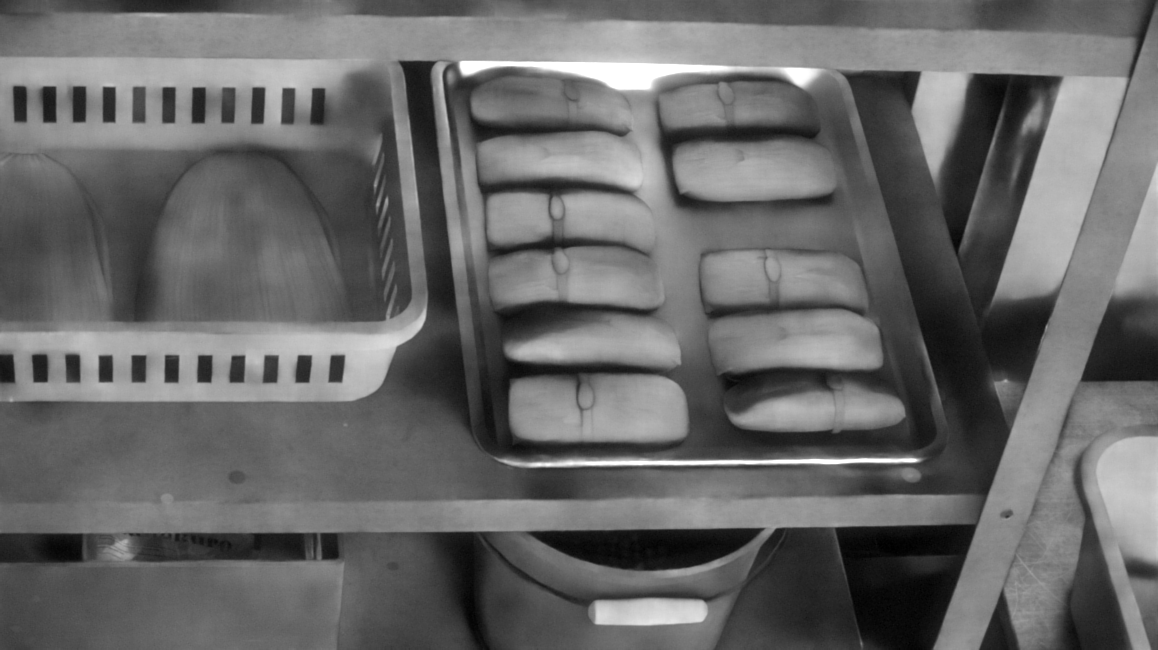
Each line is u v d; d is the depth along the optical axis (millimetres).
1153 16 1511
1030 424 1759
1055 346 1706
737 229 1969
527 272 1870
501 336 1839
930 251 1981
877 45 1509
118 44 1443
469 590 2221
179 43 1448
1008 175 2126
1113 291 2353
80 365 1734
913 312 1896
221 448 1758
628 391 1794
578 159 1955
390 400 1807
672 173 2004
